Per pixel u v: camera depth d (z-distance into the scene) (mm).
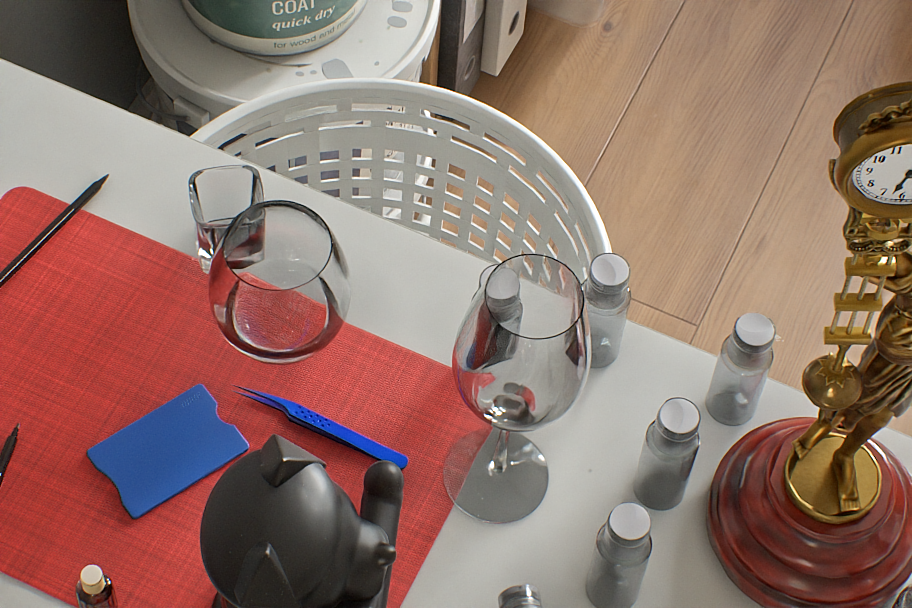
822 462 1283
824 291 2313
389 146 1800
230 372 1380
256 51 1876
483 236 1850
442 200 1843
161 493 1324
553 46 2488
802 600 1286
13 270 1408
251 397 1367
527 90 2450
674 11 2526
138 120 1491
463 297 1421
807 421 1341
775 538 1281
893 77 2484
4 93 1499
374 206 1869
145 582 1295
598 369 1395
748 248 2341
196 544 1311
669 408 1268
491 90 2448
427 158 2103
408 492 1337
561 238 1741
